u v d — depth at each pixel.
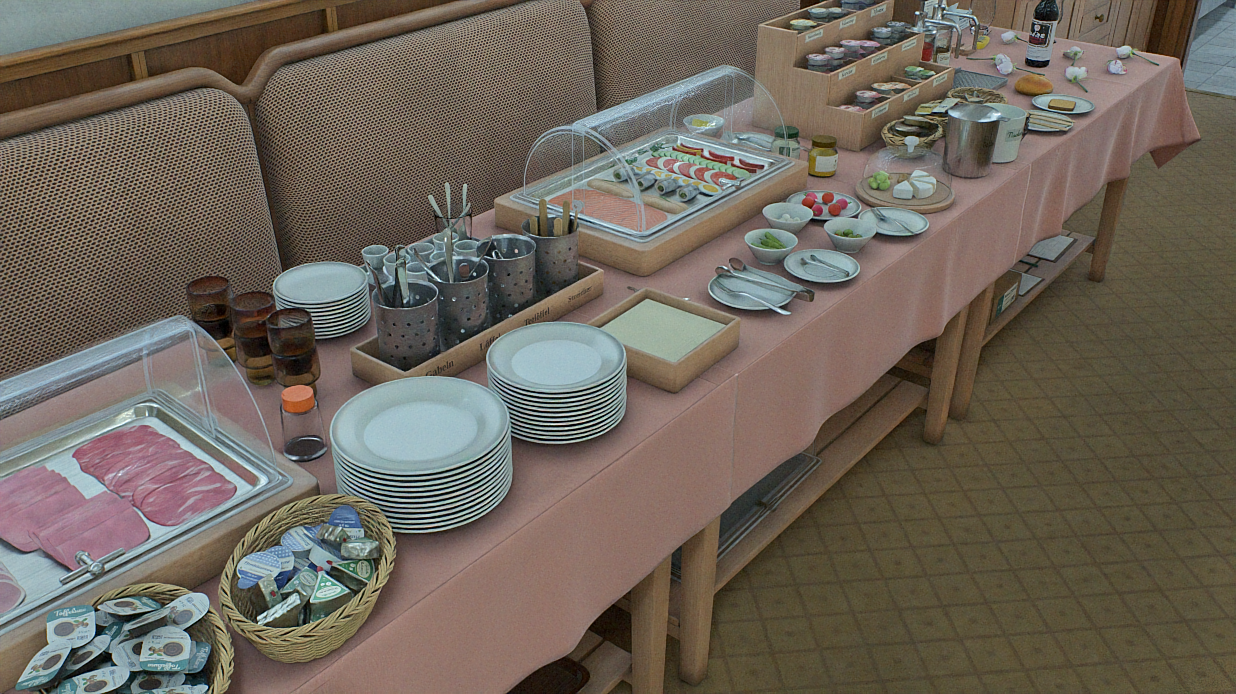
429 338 1.857
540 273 2.085
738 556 2.461
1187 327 3.657
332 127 2.610
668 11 3.465
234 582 1.386
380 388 1.652
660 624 2.102
